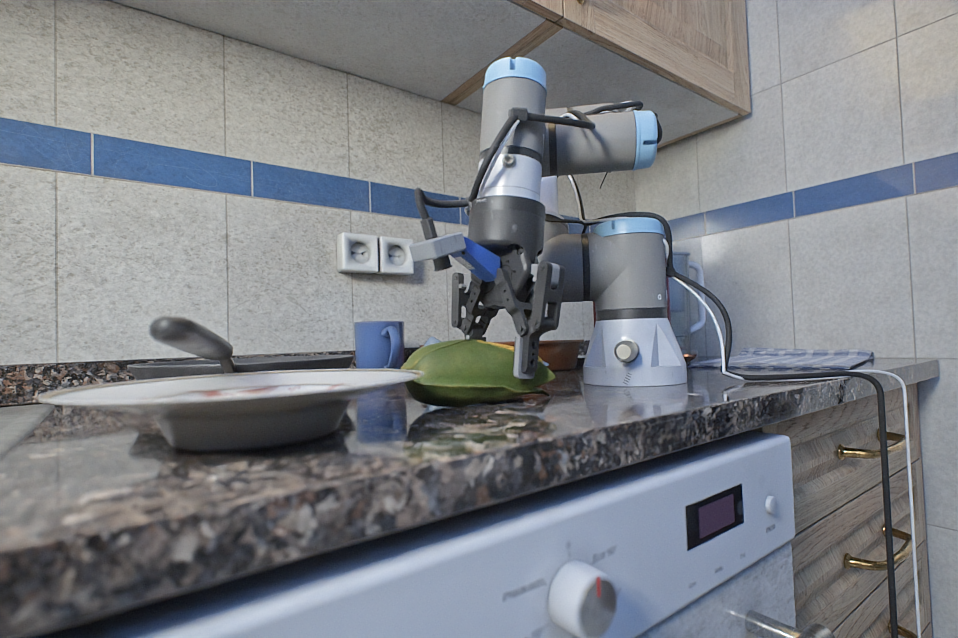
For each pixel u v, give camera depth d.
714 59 1.042
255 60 0.802
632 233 0.604
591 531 0.320
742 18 1.110
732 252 1.173
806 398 0.531
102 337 0.669
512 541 0.281
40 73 0.643
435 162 0.999
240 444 0.291
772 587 0.472
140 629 0.192
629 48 0.853
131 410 0.259
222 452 0.294
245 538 0.201
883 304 0.944
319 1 0.704
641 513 0.352
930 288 0.889
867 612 0.692
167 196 0.721
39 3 0.645
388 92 0.943
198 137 0.748
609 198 1.323
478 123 1.069
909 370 0.761
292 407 0.288
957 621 0.864
